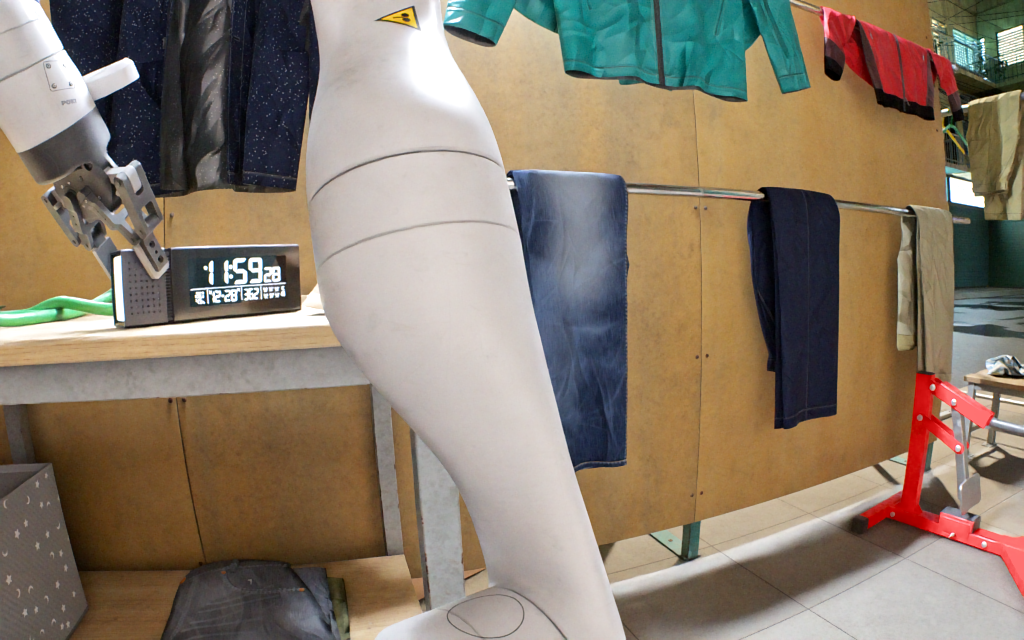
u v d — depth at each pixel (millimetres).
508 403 219
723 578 1301
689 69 1100
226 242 996
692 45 1096
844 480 1820
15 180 838
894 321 1591
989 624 892
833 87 1433
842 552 1328
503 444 223
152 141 833
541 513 225
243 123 897
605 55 1058
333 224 217
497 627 206
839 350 1508
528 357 223
